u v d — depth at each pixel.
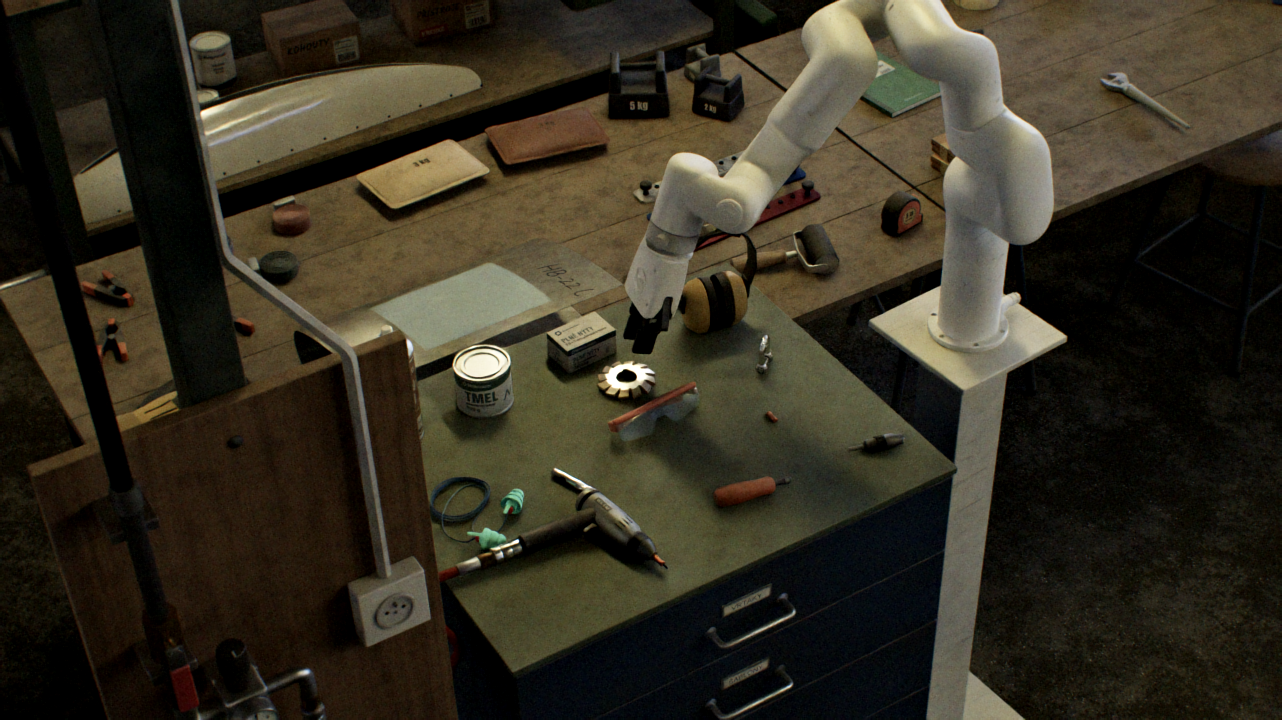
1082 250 4.798
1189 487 4.103
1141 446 4.210
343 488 2.036
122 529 1.828
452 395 2.827
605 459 2.709
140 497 1.806
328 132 4.927
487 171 3.621
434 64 5.038
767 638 2.668
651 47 5.303
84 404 3.134
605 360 2.887
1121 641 3.754
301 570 2.070
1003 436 4.243
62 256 1.611
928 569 2.797
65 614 3.854
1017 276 4.179
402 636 2.219
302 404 1.940
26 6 4.157
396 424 2.027
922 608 2.848
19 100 1.512
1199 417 4.284
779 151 2.674
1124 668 3.699
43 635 3.809
